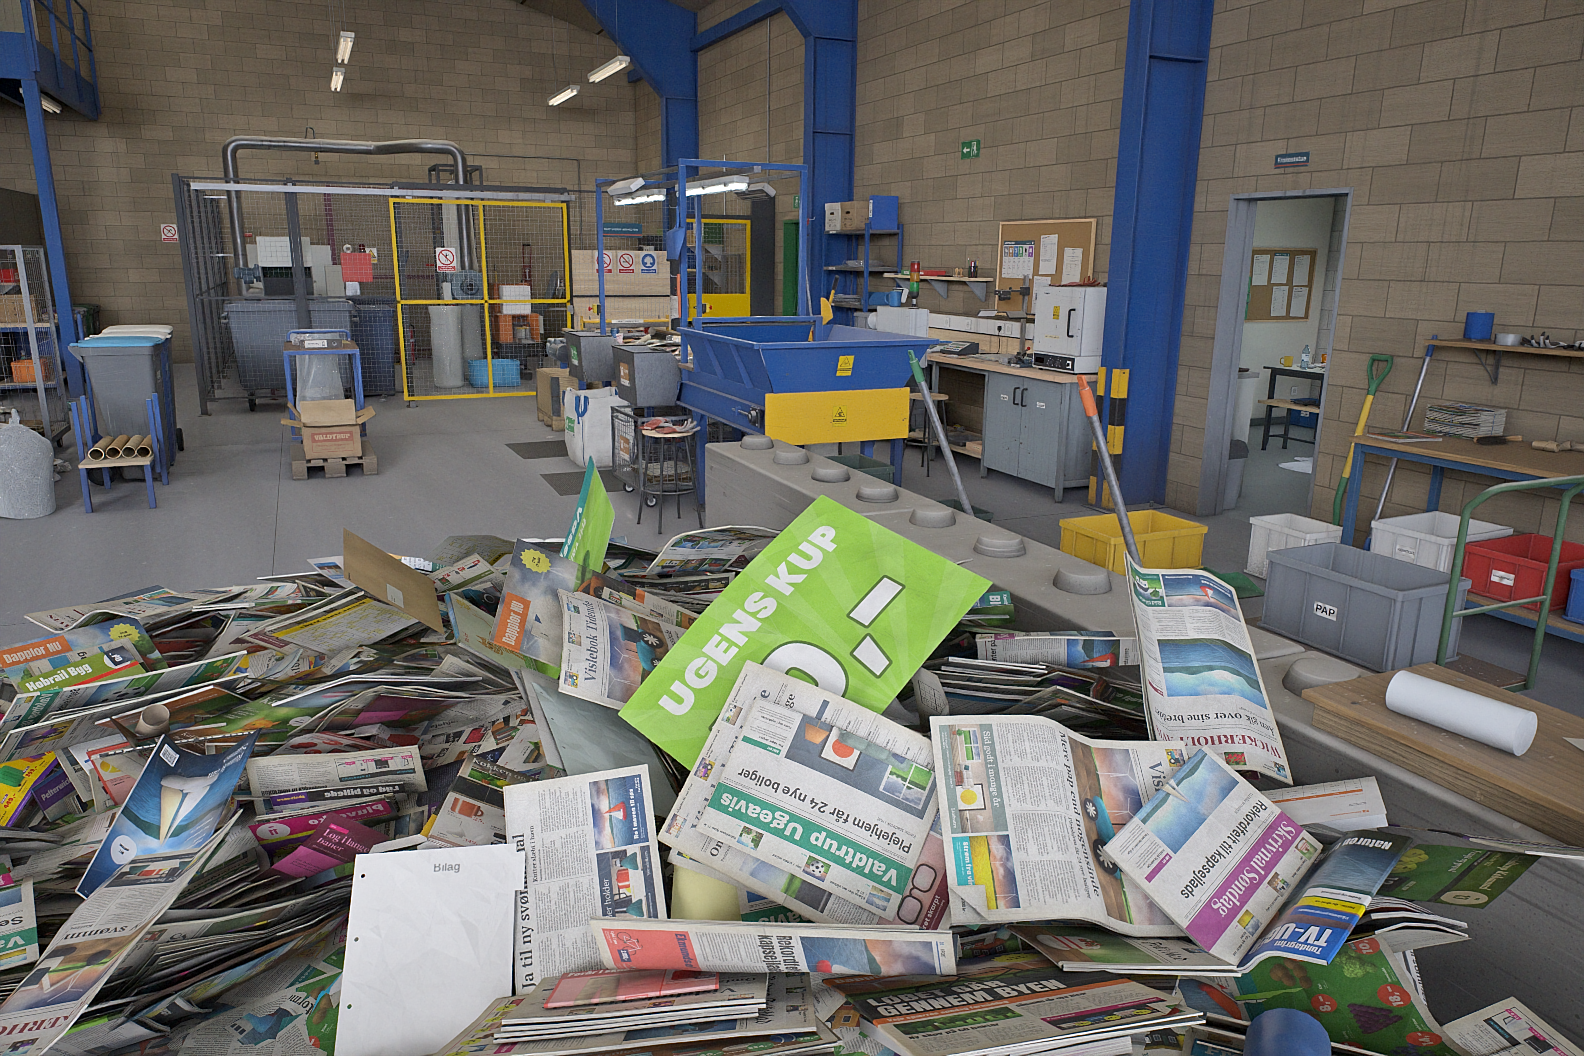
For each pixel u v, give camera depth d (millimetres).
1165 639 1872
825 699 1499
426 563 2903
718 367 6488
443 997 1359
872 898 1388
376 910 1403
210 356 12127
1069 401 7507
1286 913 1340
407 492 7732
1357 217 5985
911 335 6333
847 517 1780
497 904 1420
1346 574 4426
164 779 1729
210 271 13672
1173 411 7395
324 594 2652
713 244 14820
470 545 2769
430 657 2446
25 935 1533
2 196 13336
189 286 10824
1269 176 6497
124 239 15523
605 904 1440
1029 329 8683
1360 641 3976
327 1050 1386
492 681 2137
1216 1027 1304
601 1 14531
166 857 1463
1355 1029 1295
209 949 1398
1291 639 4252
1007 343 9026
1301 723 2135
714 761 1515
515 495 7677
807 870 1401
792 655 1623
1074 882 1331
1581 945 1667
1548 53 5010
